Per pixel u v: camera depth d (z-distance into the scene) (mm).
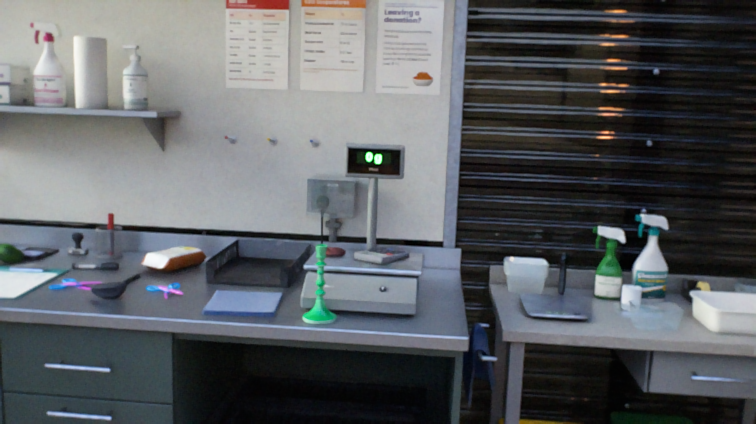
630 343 1844
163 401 1791
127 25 2343
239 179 2388
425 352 1731
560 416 3334
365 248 2369
